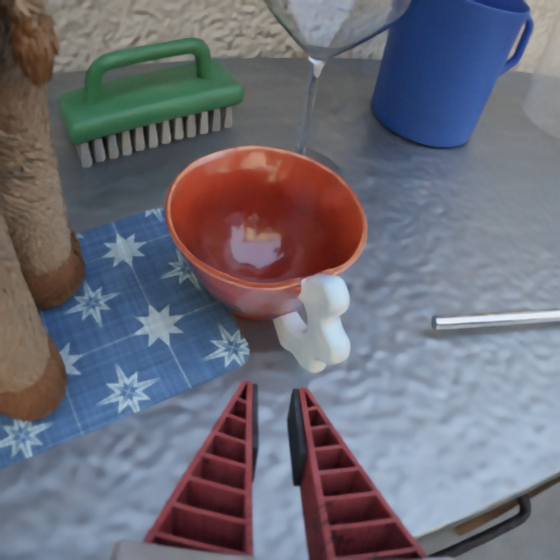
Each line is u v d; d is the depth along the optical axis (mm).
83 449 220
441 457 264
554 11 607
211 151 393
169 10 441
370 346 303
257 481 234
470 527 991
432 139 457
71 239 262
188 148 390
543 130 548
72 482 207
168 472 225
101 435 228
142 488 216
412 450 263
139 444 231
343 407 272
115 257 301
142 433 235
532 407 298
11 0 118
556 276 385
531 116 564
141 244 313
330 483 117
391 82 438
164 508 90
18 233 214
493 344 325
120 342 264
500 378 308
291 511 227
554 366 323
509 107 572
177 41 347
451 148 474
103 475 214
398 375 294
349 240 276
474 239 391
